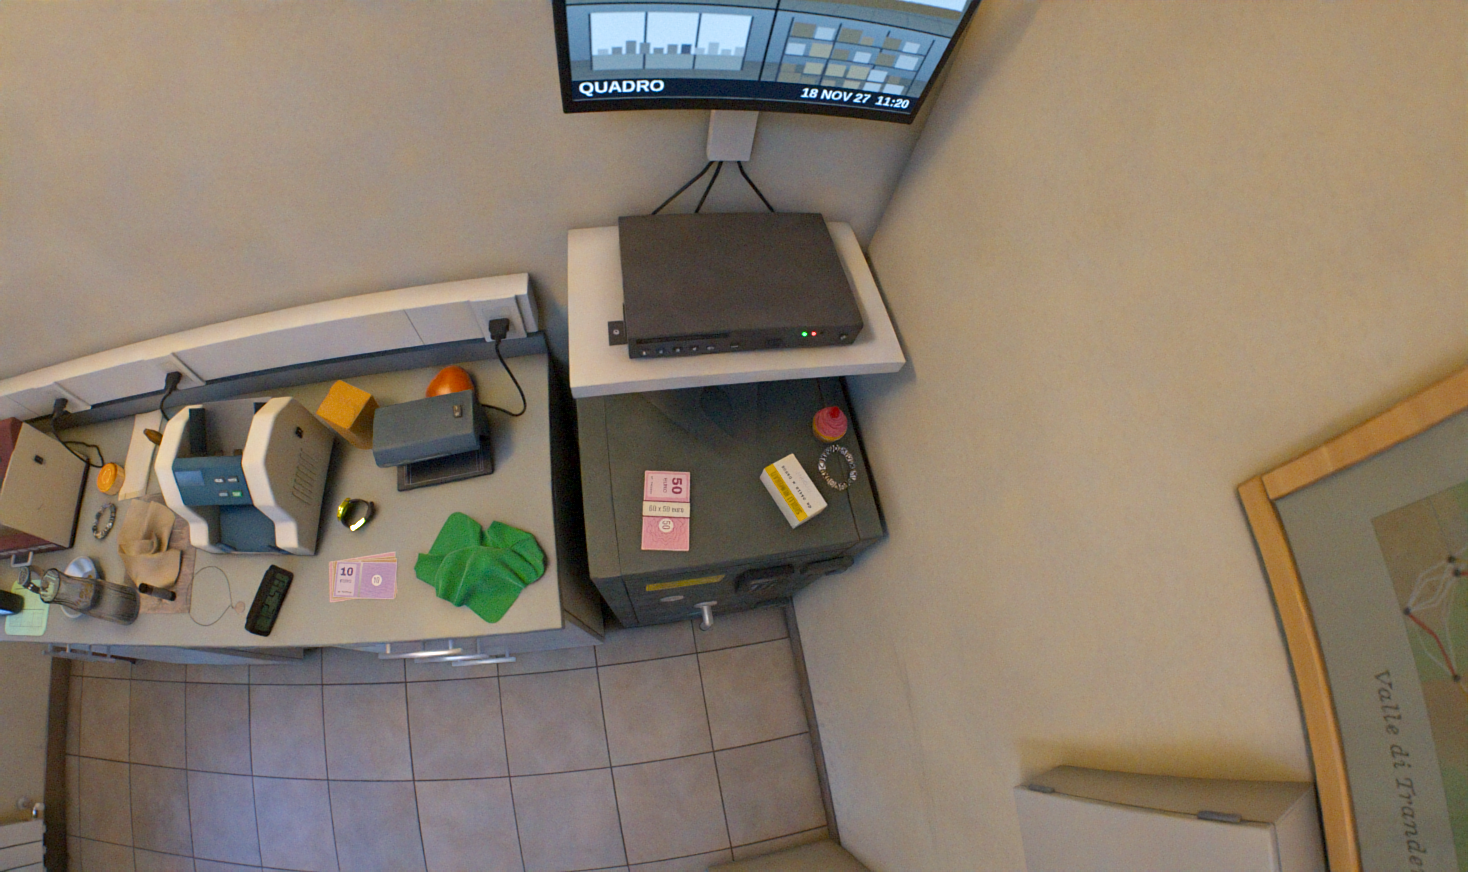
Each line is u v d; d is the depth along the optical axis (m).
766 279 0.715
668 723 1.579
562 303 0.944
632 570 0.847
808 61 0.497
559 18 0.403
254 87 0.419
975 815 0.718
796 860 1.337
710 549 0.879
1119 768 0.446
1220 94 0.275
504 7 0.448
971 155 0.611
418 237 0.720
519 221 0.746
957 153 0.638
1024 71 0.480
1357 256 0.208
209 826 1.118
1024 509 0.614
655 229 0.730
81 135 0.345
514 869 1.305
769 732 1.606
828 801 1.466
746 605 1.598
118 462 0.789
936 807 0.843
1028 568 0.611
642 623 1.617
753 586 1.054
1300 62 0.204
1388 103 0.158
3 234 0.377
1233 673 0.326
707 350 0.703
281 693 1.387
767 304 0.696
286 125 0.481
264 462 0.675
